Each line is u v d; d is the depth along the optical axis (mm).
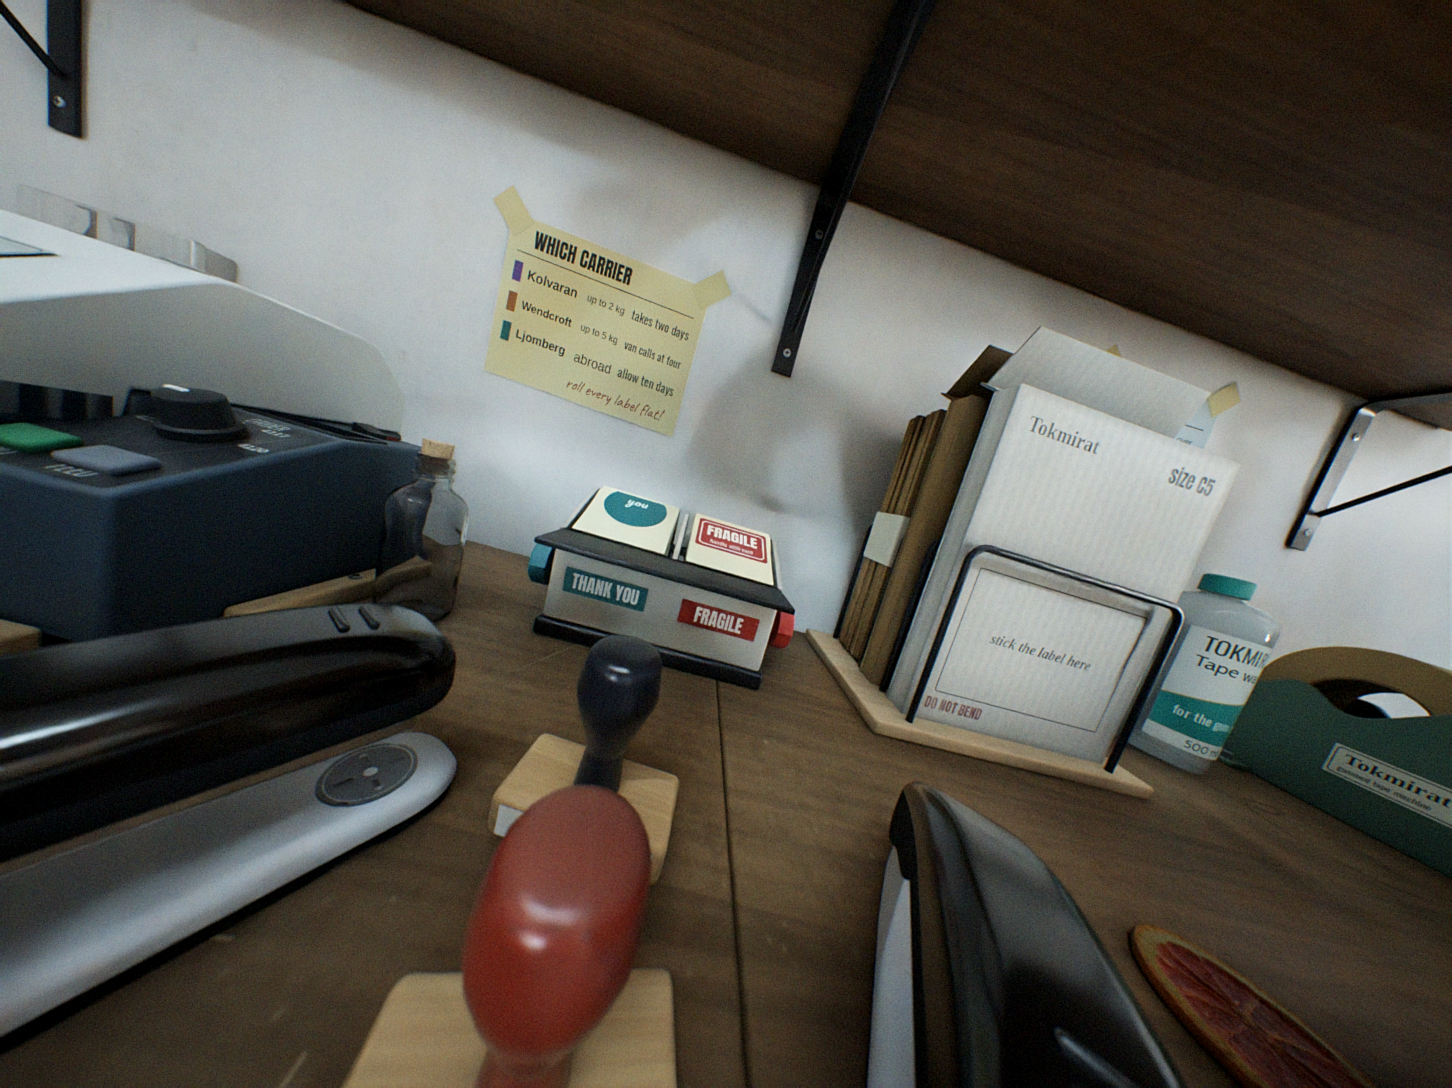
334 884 91
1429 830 290
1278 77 196
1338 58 184
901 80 246
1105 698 259
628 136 334
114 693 60
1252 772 379
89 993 65
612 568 228
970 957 60
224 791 77
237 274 339
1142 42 198
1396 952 181
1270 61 192
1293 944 166
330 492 191
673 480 385
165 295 162
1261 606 438
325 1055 68
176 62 312
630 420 372
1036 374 251
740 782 162
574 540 205
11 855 54
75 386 145
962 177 296
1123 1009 57
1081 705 259
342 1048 69
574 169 337
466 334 355
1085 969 62
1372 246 258
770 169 343
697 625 236
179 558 140
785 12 230
